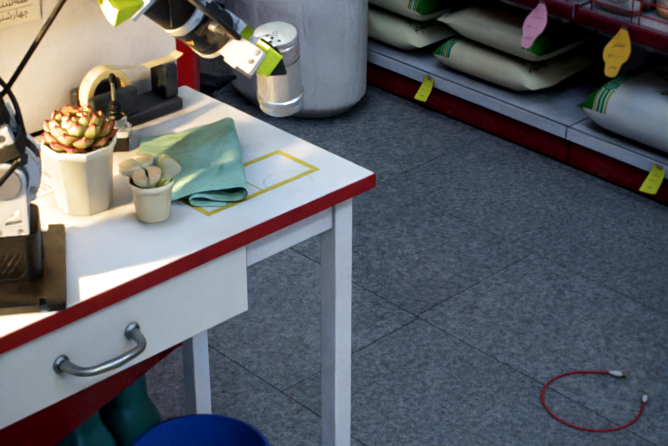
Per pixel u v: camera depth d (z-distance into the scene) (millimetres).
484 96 3945
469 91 3981
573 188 3712
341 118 4100
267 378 2952
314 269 3345
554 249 3429
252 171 1797
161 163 1659
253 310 3185
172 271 1603
